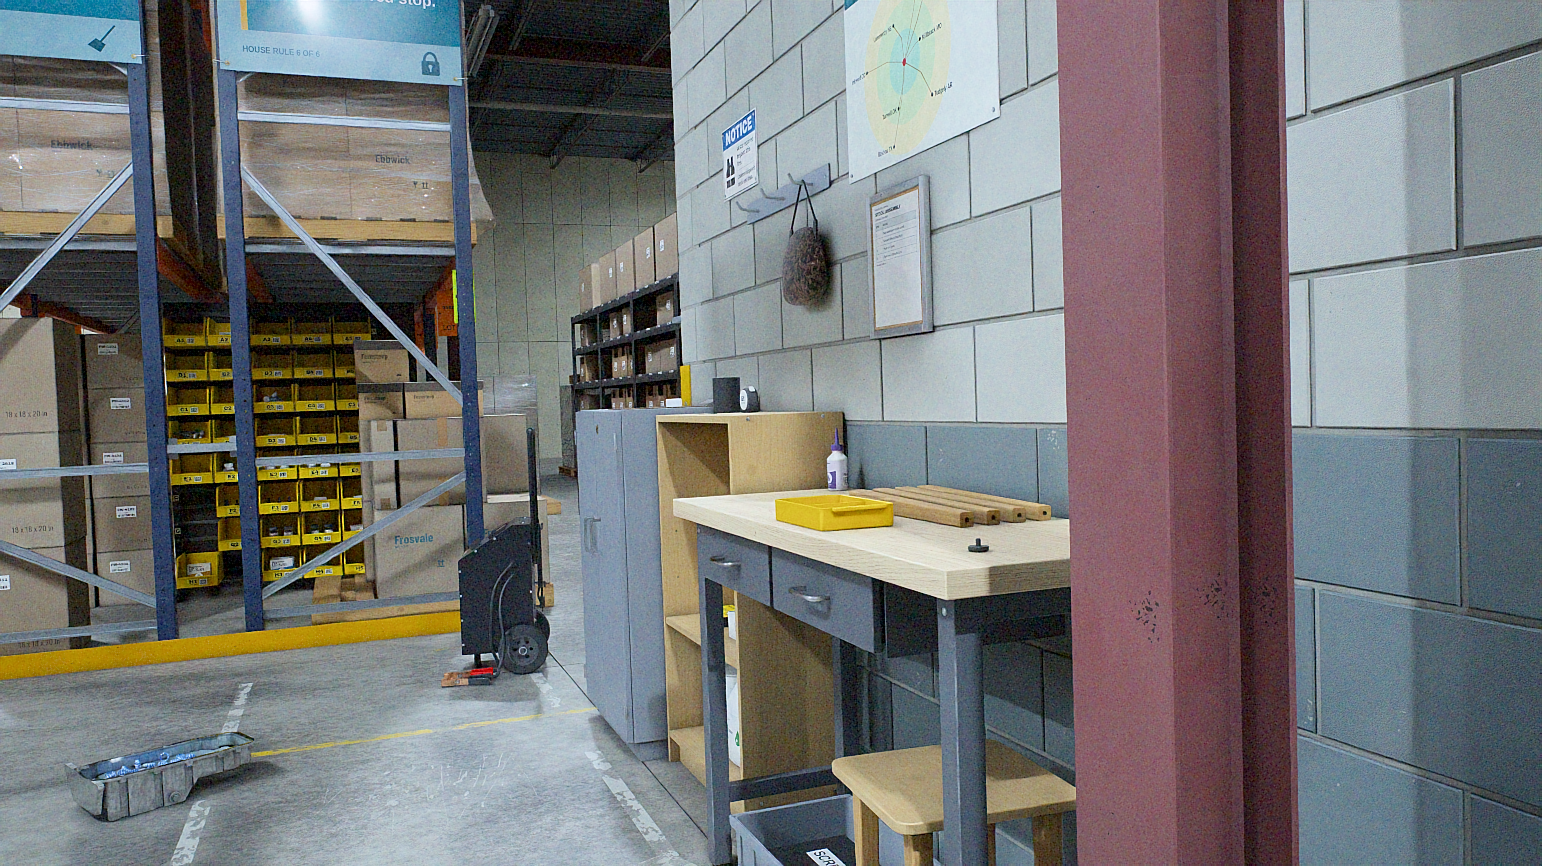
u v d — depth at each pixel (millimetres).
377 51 5316
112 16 4909
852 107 2625
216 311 6857
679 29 3896
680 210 3986
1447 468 1251
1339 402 1382
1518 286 1166
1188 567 1127
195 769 3126
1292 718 1086
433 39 5408
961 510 1854
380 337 7212
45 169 5013
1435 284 1254
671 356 7628
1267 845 1121
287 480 7025
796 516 1936
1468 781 1243
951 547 1602
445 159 5648
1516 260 1167
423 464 5681
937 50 2247
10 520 4926
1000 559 1471
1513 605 1186
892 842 2349
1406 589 1306
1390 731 1334
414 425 5661
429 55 5403
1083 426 1136
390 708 3999
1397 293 1300
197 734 3754
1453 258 1238
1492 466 1201
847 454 2758
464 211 5488
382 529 5611
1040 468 1984
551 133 20910
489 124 19804
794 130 2970
